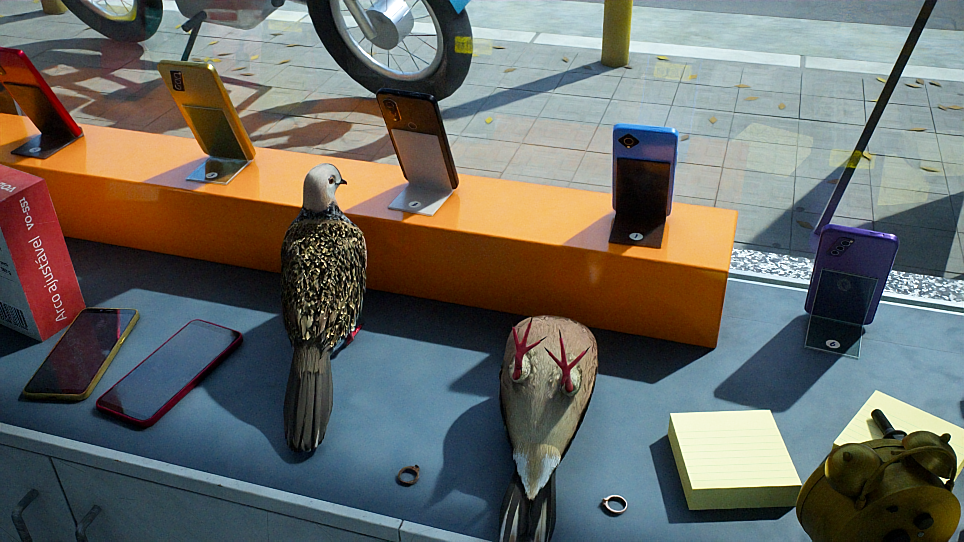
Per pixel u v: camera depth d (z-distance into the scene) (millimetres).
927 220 2352
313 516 874
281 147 2783
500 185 1165
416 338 1082
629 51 3403
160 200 1195
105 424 970
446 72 2796
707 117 2901
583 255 1039
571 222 1085
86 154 1264
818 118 2877
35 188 1027
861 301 1046
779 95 3033
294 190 1165
